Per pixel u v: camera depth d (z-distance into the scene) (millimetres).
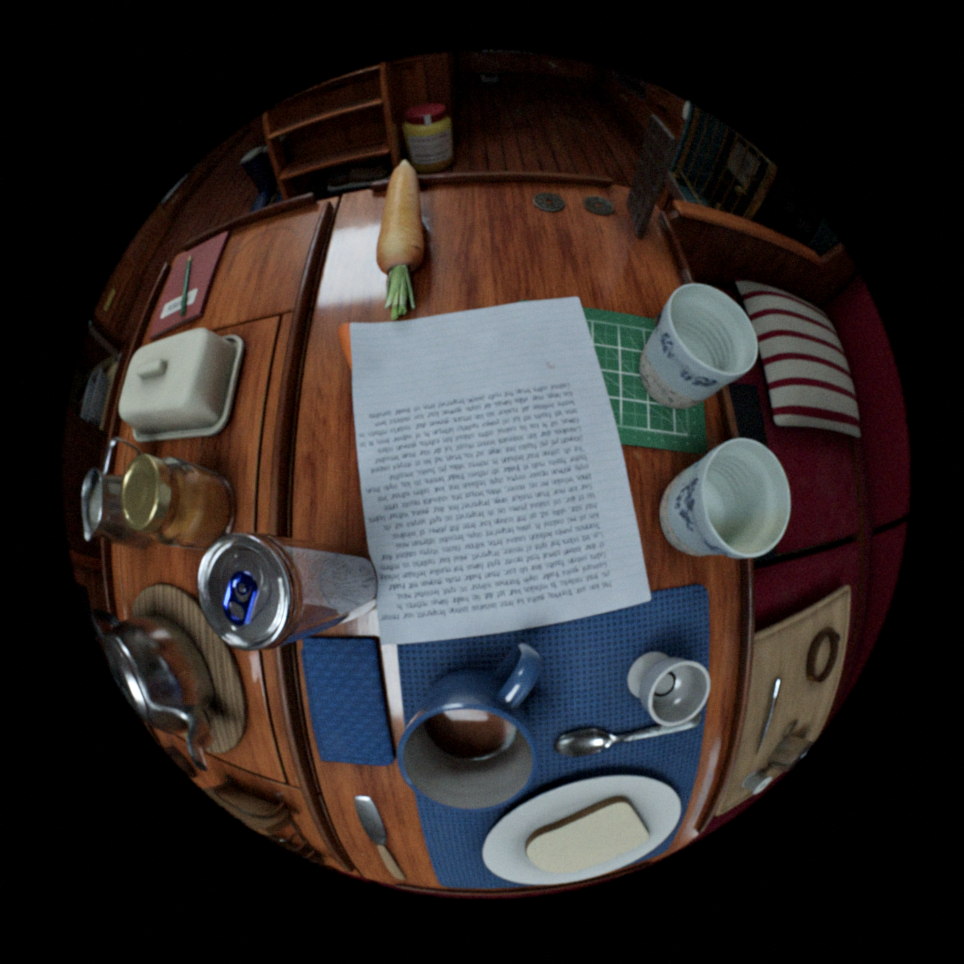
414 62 760
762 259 606
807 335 571
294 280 373
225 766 262
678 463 327
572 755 269
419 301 362
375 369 339
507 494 322
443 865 240
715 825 445
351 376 346
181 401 284
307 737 280
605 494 322
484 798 195
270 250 386
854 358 601
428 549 313
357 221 390
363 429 333
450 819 258
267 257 384
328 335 356
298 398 345
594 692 286
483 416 335
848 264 455
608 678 288
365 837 251
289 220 397
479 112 1499
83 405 937
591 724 279
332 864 229
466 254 375
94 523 247
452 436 332
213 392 316
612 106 1474
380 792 267
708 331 288
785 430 628
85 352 914
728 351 275
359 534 317
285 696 270
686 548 275
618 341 349
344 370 347
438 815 259
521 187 400
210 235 390
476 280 367
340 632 300
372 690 280
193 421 314
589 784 252
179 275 379
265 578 159
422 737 245
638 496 322
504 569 310
